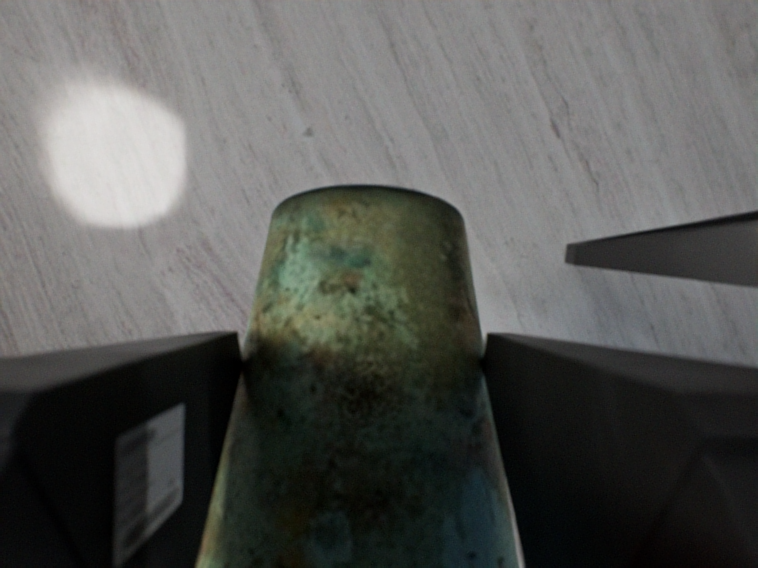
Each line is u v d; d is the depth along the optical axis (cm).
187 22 35.5
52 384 5.8
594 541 7.7
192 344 10.6
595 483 7.7
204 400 11.4
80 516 6.4
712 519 5.2
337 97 35.7
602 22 34.9
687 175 35.7
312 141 36.0
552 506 9.4
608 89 35.3
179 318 37.4
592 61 35.1
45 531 5.8
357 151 36.0
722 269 13.0
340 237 14.2
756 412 5.5
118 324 37.5
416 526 12.2
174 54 35.7
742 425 5.3
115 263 37.1
